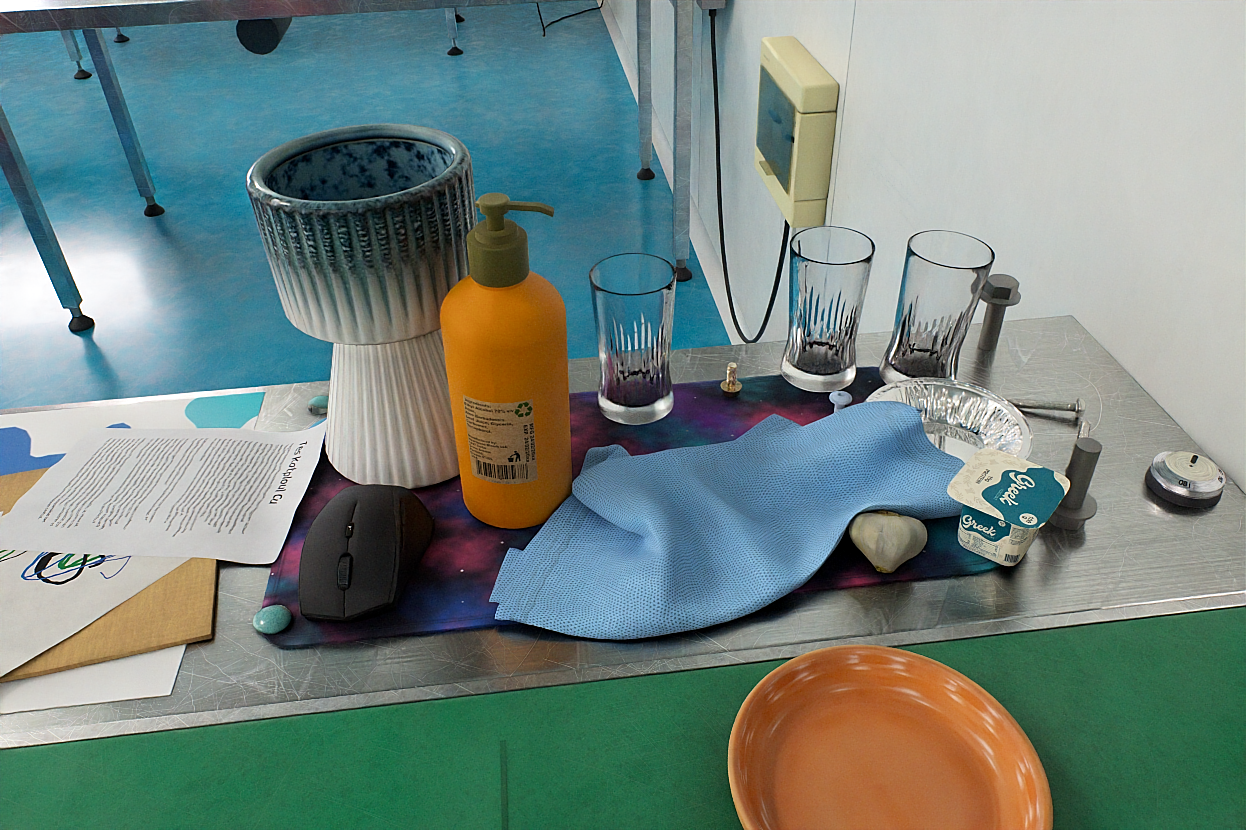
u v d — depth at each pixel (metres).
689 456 0.711
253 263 2.688
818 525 0.659
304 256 0.591
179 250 2.766
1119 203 0.803
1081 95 0.843
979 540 0.628
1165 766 0.513
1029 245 0.955
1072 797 0.500
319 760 0.530
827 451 0.681
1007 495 0.611
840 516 0.654
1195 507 0.674
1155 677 0.559
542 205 0.562
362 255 0.586
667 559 0.601
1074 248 0.876
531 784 0.515
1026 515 0.596
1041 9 0.894
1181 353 0.743
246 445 0.757
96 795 0.516
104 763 0.532
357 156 0.684
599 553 0.647
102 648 0.593
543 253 2.689
